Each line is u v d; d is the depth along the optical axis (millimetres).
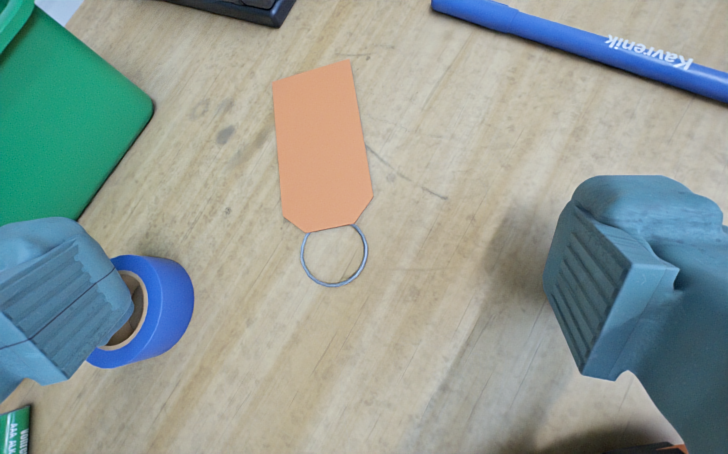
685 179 108
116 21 207
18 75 117
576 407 99
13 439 134
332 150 140
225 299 136
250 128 157
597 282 66
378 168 135
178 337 134
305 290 129
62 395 143
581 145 118
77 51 130
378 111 143
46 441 139
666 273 53
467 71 137
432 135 133
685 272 56
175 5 196
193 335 136
